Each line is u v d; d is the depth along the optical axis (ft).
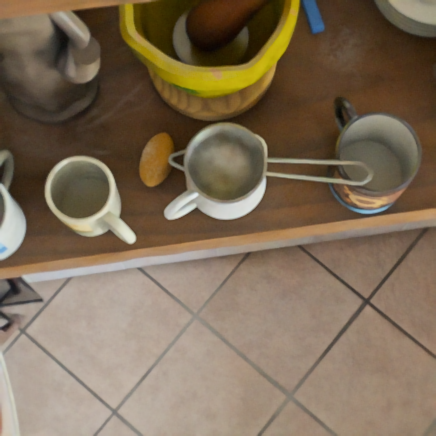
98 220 2.761
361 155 2.966
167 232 2.936
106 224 2.859
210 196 2.701
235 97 2.953
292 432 8.341
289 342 8.506
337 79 3.040
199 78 2.541
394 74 3.042
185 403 8.397
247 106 2.970
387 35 3.070
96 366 8.469
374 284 8.614
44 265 2.934
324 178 2.693
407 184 2.705
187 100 2.951
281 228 2.938
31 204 2.957
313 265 8.653
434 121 3.008
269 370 8.454
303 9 3.083
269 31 2.785
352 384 8.426
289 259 8.666
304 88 3.034
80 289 8.615
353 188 2.725
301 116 3.014
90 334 8.529
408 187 2.964
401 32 3.072
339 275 8.633
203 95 2.927
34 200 2.960
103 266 8.381
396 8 2.920
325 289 8.606
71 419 8.373
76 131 3.007
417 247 8.684
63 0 1.418
